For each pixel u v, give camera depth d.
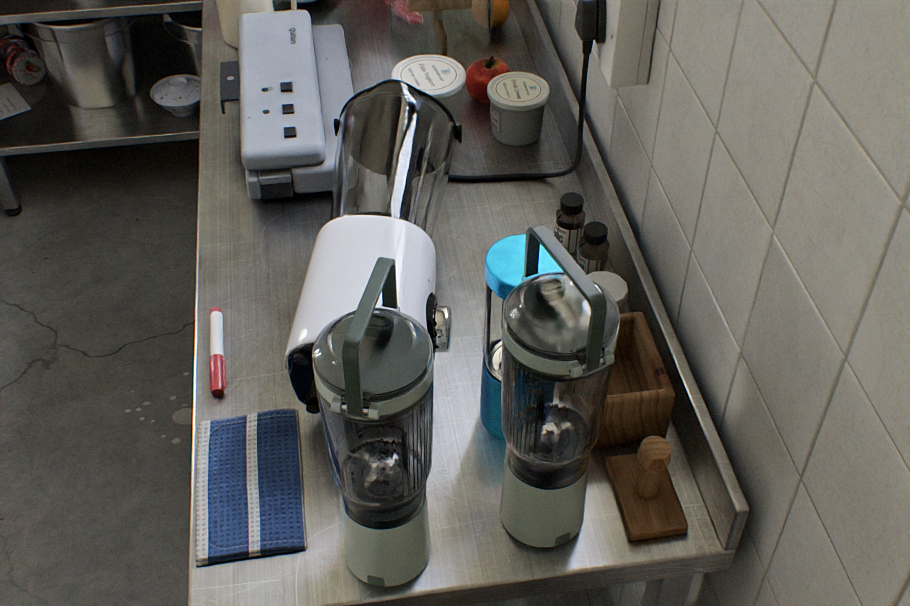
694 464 1.129
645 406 1.124
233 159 1.532
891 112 0.722
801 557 0.947
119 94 2.677
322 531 1.085
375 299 0.825
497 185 1.490
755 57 0.931
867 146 0.758
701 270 1.126
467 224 1.430
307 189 1.457
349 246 1.146
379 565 1.010
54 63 2.587
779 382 0.954
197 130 2.616
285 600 1.029
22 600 1.926
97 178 2.808
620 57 1.201
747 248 0.994
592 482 1.129
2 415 2.233
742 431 1.056
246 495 1.110
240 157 1.536
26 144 2.574
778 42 0.882
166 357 2.351
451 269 1.366
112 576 1.961
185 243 2.623
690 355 1.187
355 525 0.981
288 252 1.389
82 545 2.008
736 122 0.988
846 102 0.781
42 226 2.668
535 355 0.873
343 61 1.627
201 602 1.028
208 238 1.409
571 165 1.523
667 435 1.174
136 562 1.982
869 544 0.819
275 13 1.665
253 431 1.168
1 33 2.979
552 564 1.058
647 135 1.255
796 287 0.898
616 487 1.109
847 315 0.814
